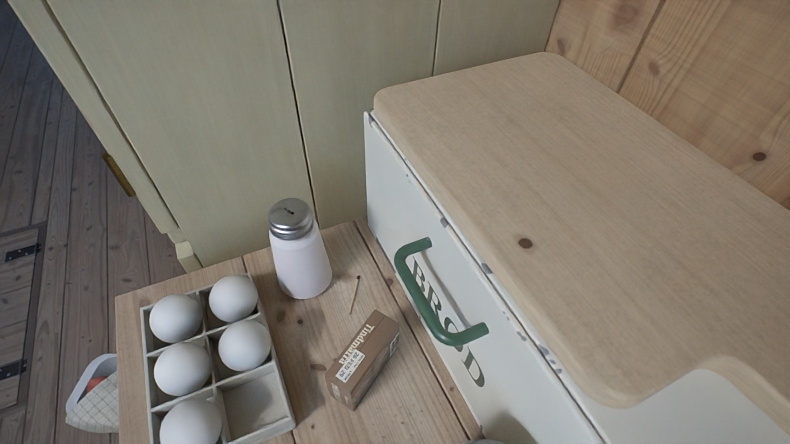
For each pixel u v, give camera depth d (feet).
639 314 0.723
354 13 1.167
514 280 0.773
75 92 1.021
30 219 5.324
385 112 1.108
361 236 1.576
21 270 4.808
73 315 4.447
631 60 1.304
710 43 1.063
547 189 0.926
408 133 1.047
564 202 0.900
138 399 1.163
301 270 1.261
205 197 1.409
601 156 1.006
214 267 1.465
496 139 1.039
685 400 0.685
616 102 1.165
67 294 4.614
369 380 1.135
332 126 1.423
